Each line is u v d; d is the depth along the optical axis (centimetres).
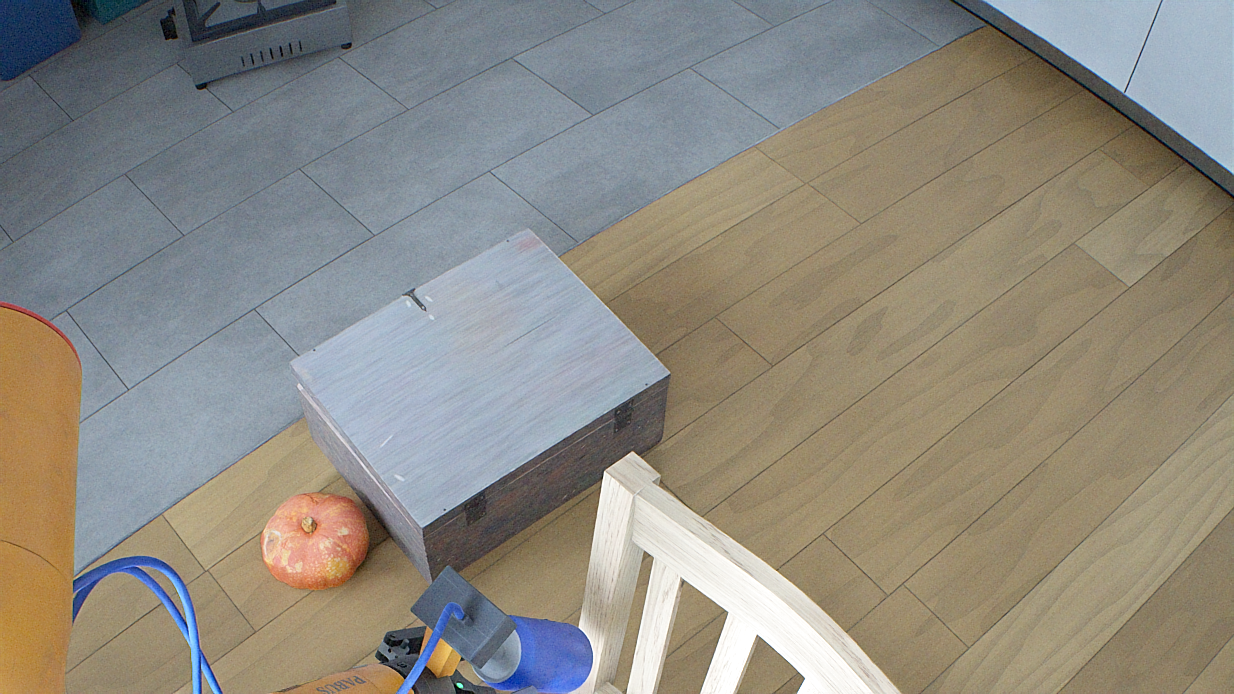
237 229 236.7
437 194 239.4
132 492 209.4
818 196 238.6
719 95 252.8
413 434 188.1
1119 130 251.6
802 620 94.2
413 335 195.1
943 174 242.4
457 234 234.2
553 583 200.3
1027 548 202.6
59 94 260.5
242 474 210.4
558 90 253.9
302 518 194.6
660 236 233.3
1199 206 241.2
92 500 209.0
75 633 197.8
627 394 192.1
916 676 192.6
